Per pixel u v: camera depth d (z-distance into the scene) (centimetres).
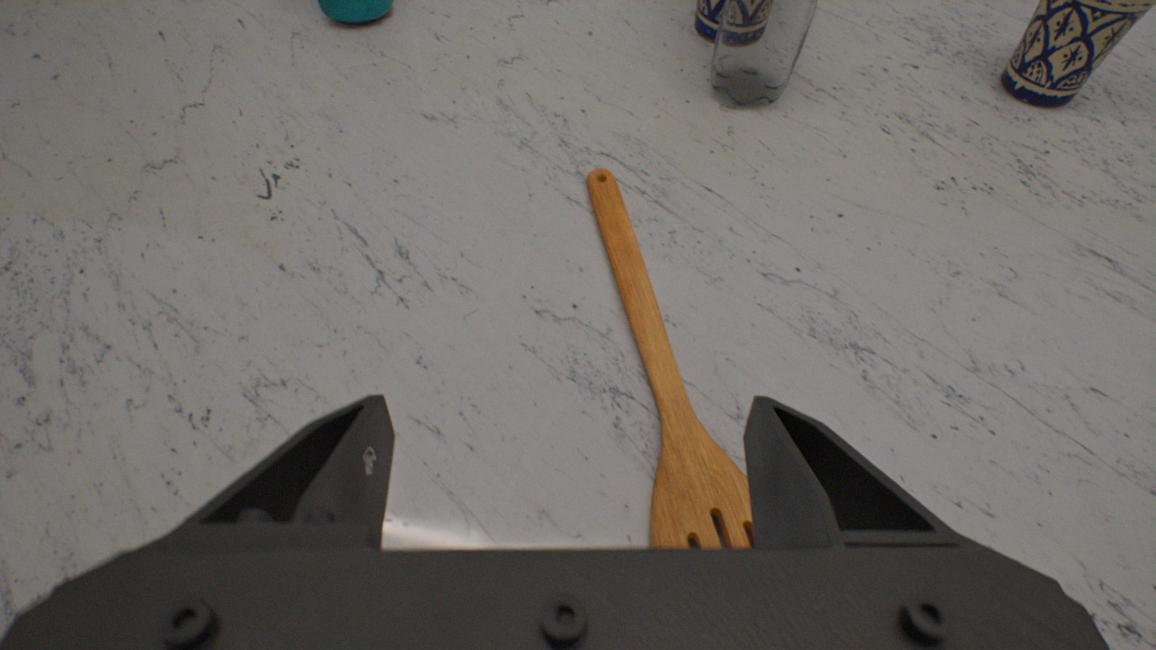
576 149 45.5
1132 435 34.2
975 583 7.3
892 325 37.7
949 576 7.4
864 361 36.2
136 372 34.3
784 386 35.1
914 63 52.9
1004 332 37.7
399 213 41.5
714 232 41.5
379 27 53.2
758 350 36.4
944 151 46.7
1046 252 41.4
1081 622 7.0
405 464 31.9
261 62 50.0
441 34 53.0
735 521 29.0
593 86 49.7
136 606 6.9
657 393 33.5
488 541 29.9
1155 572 30.2
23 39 50.5
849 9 57.3
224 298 37.2
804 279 39.5
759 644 6.8
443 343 36.0
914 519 11.8
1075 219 43.2
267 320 36.4
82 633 6.7
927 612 6.9
